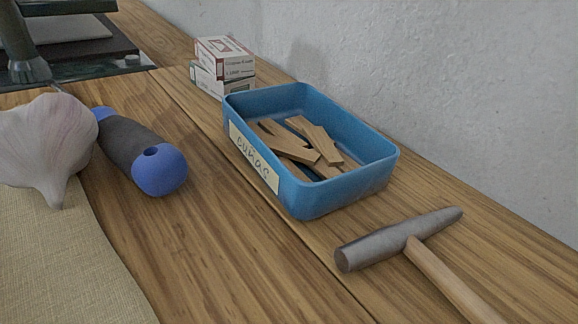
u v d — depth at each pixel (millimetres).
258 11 407
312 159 227
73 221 179
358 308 155
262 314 149
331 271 172
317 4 321
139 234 179
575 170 194
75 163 192
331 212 205
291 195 184
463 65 227
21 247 164
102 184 207
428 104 258
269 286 160
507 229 207
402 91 274
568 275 182
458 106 239
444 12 226
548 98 193
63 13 354
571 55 178
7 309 139
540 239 202
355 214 206
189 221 189
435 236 197
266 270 168
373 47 283
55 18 471
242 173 229
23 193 192
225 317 146
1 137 161
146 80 335
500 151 225
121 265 160
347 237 190
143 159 182
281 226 192
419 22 242
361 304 158
